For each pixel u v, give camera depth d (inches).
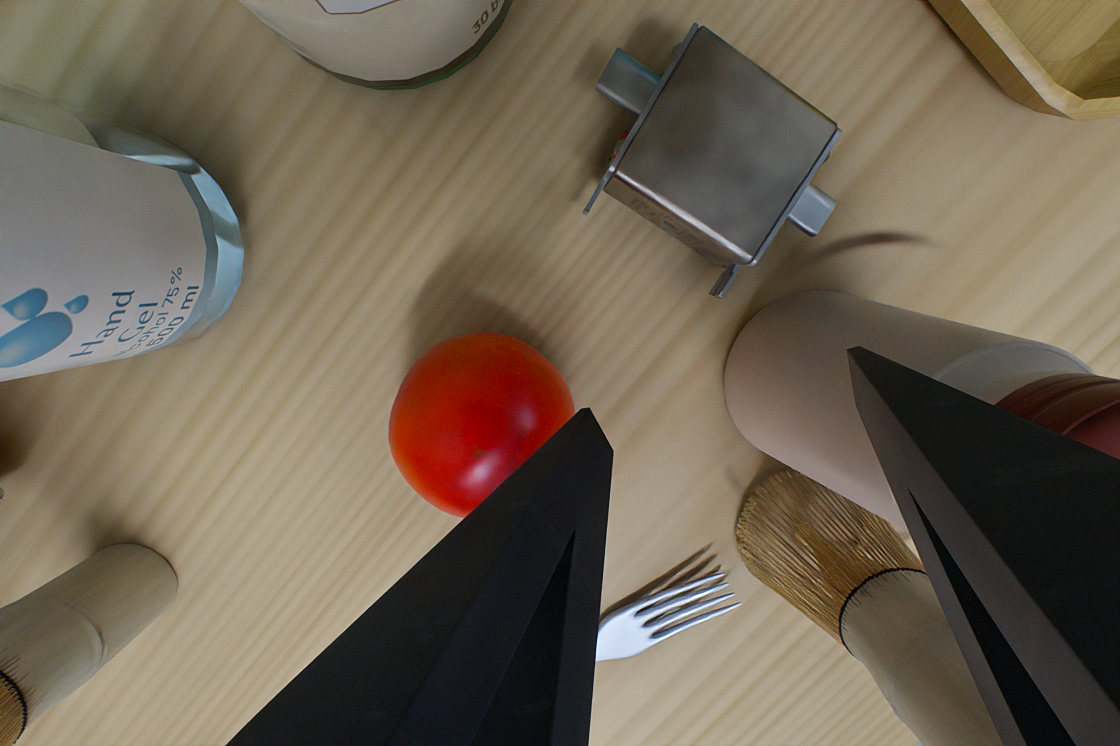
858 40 6.44
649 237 6.86
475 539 2.40
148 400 7.06
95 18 6.08
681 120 5.49
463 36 5.58
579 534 2.83
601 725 8.51
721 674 8.39
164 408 7.09
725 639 8.25
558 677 2.46
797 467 6.05
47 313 4.11
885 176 6.81
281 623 7.87
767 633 8.25
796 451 5.67
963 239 7.03
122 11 6.07
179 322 5.77
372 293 6.87
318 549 7.63
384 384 7.14
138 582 7.03
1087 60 6.37
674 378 7.29
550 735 2.35
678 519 7.76
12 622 5.86
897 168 6.79
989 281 7.17
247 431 7.21
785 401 5.67
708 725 8.60
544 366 5.94
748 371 6.53
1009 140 6.77
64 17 6.07
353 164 6.52
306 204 6.60
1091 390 3.27
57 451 7.16
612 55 5.78
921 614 4.96
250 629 7.87
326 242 6.71
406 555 7.71
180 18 6.11
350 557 7.68
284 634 7.92
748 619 8.18
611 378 7.25
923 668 4.59
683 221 5.77
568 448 2.87
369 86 6.19
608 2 6.24
